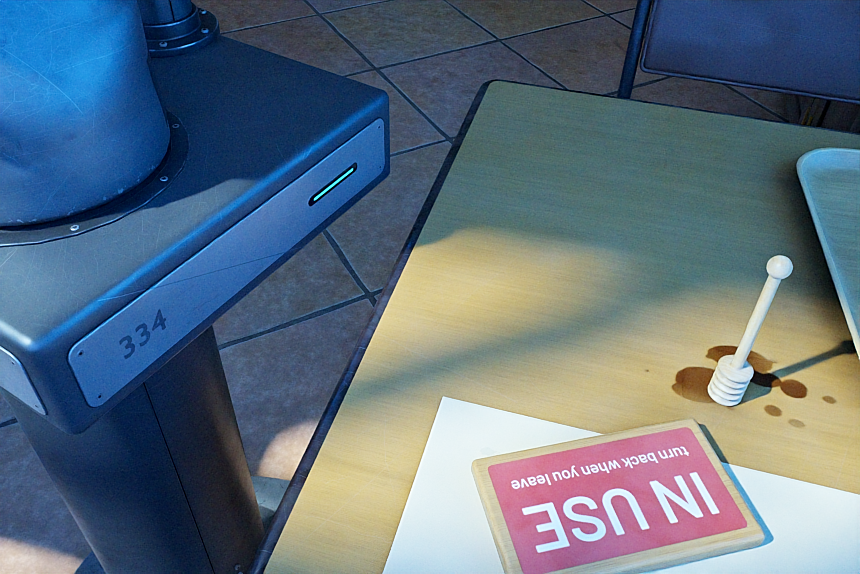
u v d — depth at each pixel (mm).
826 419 449
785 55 986
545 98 729
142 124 447
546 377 470
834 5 945
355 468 419
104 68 414
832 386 468
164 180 470
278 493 1163
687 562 377
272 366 1414
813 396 462
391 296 521
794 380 471
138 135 446
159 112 469
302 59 2336
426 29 2511
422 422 443
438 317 507
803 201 611
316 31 2486
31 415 561
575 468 405
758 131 691
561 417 447
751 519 385
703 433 426
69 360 390
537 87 745
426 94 2187
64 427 415
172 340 455
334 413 447
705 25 998
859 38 954
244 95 553
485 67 2317
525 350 486
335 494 407
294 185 501
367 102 551
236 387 1375
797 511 402
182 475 645
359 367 473
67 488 634
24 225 437
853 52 963
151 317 431
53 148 407
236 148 501
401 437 435
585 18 2597
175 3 593
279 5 2635
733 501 392
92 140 419
